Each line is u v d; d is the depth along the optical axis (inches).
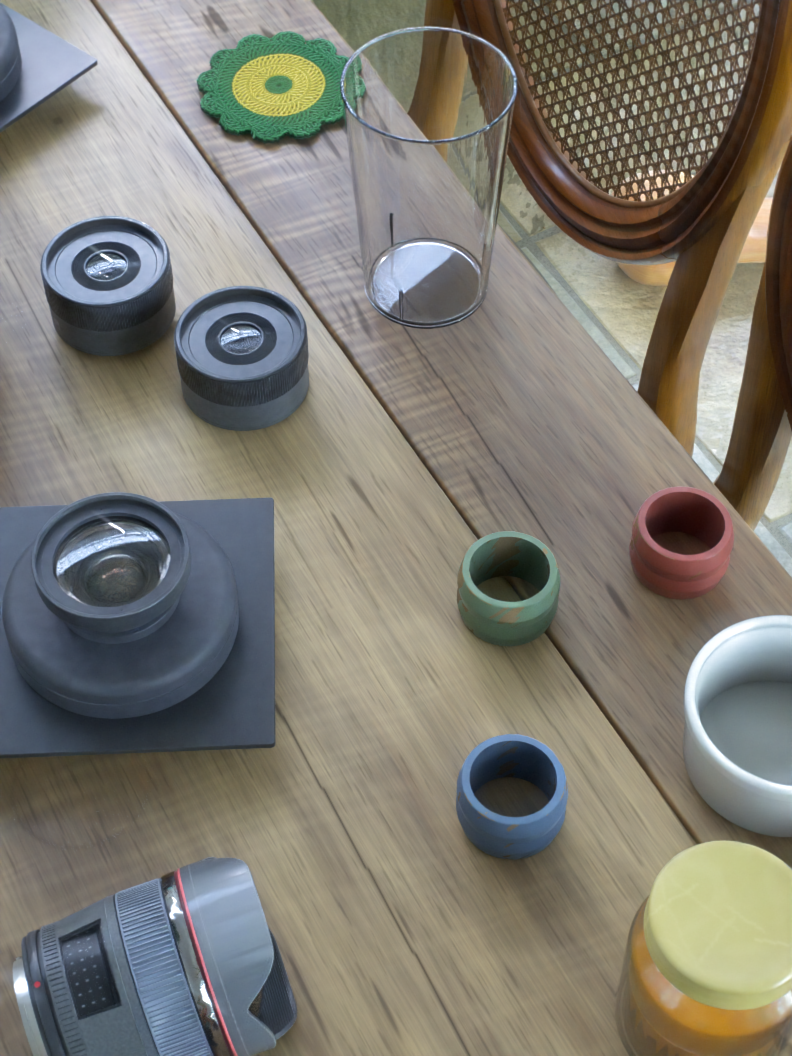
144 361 39.87
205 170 43.43
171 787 33.69
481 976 31.50
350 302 40.85
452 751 34.10
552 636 35.61
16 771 33.91
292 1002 30.90
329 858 32.83
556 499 37.55
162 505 33.85
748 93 45.79
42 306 40.86
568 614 35.87
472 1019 31.04
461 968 31.58
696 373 54.07
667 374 53.53
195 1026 28.53
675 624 35.72
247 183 43.13
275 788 33.67
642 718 34.47
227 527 36.13
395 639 35.58
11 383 39.52
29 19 46.76
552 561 35.06
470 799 32.05
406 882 32.54
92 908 29.55
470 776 32.66
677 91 50.70
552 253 85.09
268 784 33.72
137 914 28.99
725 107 91.01
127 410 39.05
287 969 31.59
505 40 57.68
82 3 47.13
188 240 42.06
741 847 28.57
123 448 38.44
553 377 39.51
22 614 33.84
